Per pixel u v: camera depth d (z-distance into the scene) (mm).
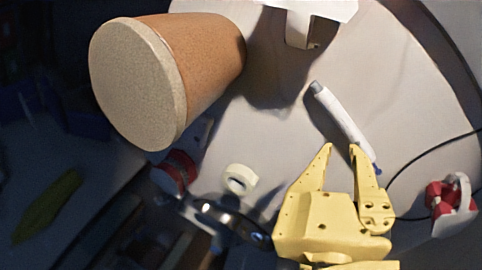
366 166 122
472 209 111
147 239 5123
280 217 104
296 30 119
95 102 1848
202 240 1168
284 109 221
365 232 76
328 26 152
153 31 92
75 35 1377
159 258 4773
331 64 171
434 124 147
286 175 278
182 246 2713
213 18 148
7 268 505
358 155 133
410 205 212
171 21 106
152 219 3394
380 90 162
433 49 113
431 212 166
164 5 915
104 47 98
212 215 384
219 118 268
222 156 310
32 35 1440
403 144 177
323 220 86
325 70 177
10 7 709
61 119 1248
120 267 4333
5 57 1007
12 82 1284
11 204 840
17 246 695
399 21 118
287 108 218
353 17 137
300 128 226
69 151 1478
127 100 116
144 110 114
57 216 1094
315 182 123
